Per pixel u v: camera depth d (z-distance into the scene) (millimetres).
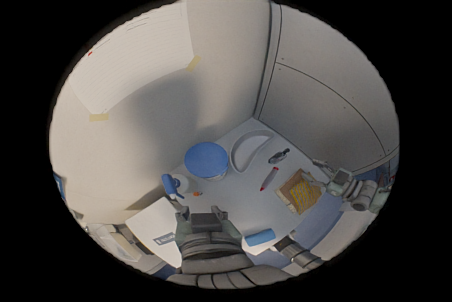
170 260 164
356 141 176
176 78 166
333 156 294
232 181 403
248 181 401
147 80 128
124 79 94
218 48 150
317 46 89
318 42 74
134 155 229
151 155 280
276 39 148
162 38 72
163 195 591
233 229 93
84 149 93
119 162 198
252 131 468
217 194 378
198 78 198
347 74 90
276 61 225
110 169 181
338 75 117
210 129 401
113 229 254
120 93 107
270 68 264
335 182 160
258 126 528
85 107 63
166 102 197
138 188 336
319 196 328
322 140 308
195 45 119
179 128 288
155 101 176
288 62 201
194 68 169
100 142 127
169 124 251
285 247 337
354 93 110
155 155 294
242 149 468
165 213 334
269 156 449
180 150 371
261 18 77
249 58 220
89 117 80
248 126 529
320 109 243
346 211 623
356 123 153
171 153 346
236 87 303
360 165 180
